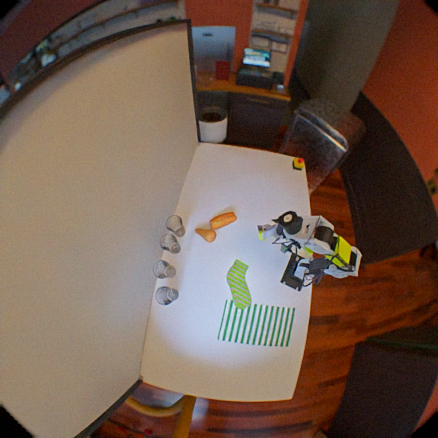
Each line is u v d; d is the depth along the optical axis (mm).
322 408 757
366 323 1208
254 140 2083
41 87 105
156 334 626
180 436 290
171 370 544
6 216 104
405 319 1106
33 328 119
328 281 1473
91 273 311
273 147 2287
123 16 850
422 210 738
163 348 596
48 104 133
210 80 1543
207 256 809
